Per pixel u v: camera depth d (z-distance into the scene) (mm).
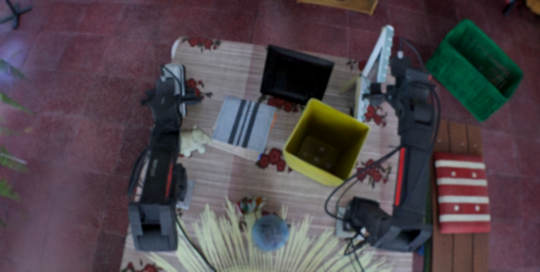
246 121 1173
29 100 2010
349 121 1035
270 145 1148
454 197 1386
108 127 1965
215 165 1111
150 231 709
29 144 1891
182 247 1001
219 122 1166
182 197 1030
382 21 2400
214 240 1016
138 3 2359
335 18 2379
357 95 1037
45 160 1859
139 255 984
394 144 1171
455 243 1343
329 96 1233
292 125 1180
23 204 1742
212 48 1288
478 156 1483
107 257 1673
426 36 2376
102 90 2061
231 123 1167
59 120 1966
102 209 1773
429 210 1732
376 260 1012
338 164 1114
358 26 2363
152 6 2349
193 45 1288
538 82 2307
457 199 1384
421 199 635
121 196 1810
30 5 2321
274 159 1129
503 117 2143
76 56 2156
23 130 1924
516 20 2578
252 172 1108
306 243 1025
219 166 1110
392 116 1214
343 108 1217
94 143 1921
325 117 1072
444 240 1348
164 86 922
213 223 1036
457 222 1342
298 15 2369
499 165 1993
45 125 1947
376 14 2424
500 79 2132
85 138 1930
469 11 2542
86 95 2042
